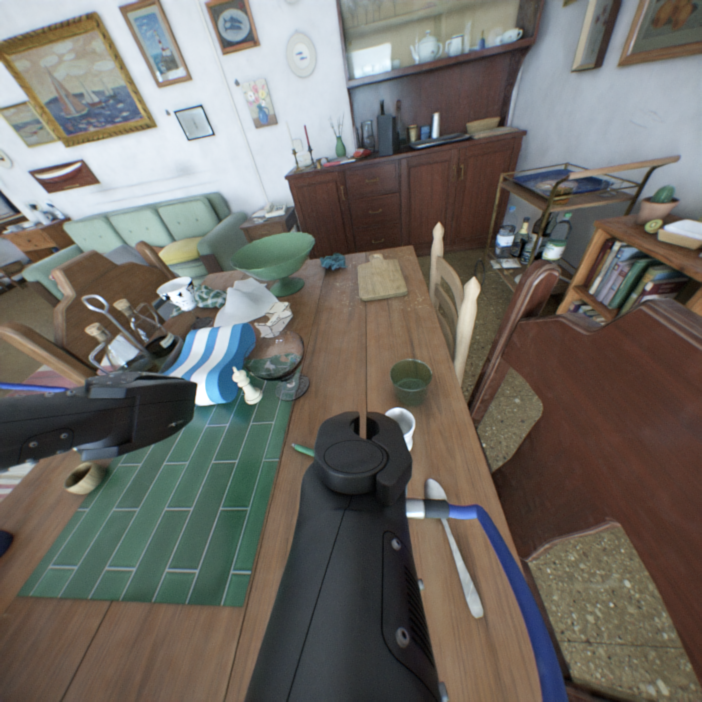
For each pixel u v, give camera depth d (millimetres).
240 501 394
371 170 1985
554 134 1625
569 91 1475
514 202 2161
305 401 515
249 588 319
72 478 448
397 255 926
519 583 108
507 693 236
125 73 1946
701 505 196
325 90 2006
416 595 102
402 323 644
